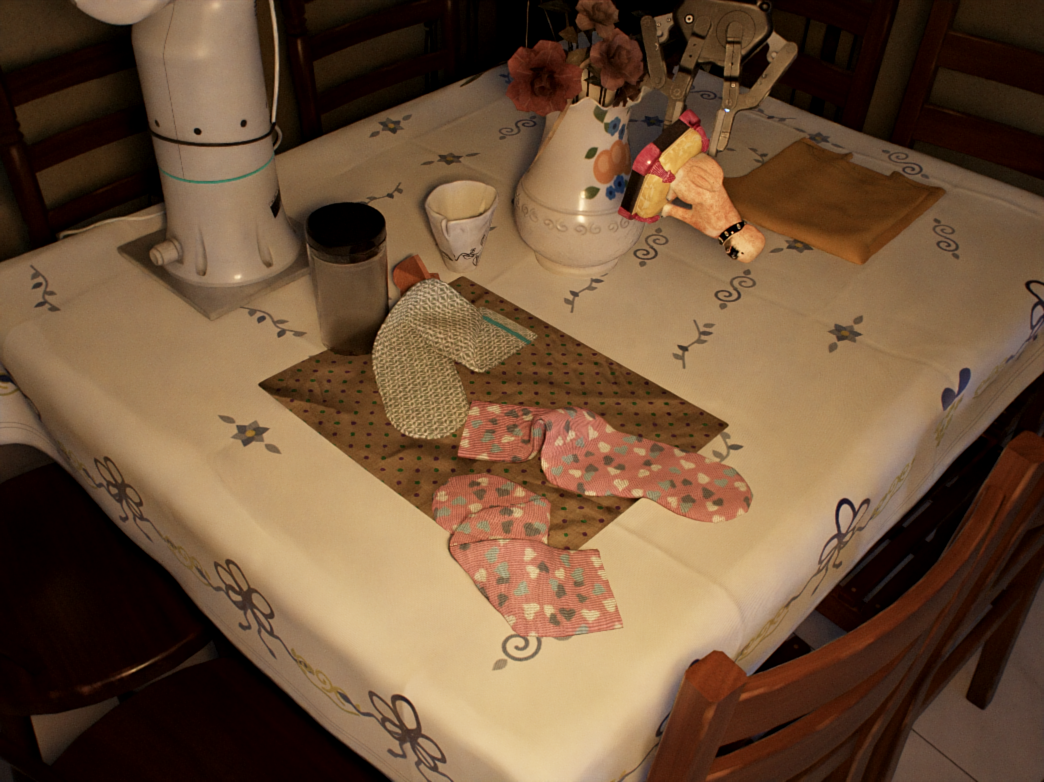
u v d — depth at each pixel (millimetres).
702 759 721
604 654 827
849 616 1275
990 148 1705
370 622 837
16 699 1136
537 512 903
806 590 991
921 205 1373
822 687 755
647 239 1300
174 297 1174
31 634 1195
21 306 1148
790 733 829
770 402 1070
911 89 1715
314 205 1335
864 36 1753
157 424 1003
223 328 1133
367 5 2580
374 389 1063
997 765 1600
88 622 1210
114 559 1282
